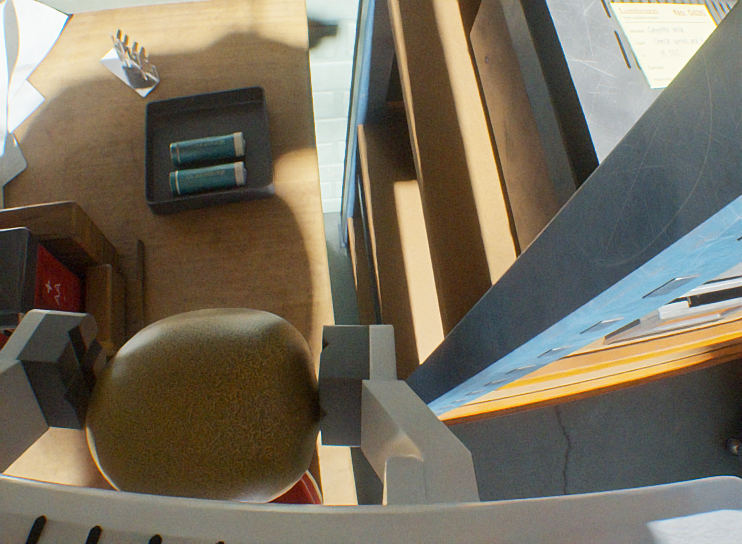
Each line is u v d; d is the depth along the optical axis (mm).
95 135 335
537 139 362
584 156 217
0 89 326
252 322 103
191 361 90
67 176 322
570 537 62
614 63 354
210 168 326
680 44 375
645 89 352
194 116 353
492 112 439
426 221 424
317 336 321
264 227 338
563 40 352
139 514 58
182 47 371
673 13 387
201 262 322
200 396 87
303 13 402
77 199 318
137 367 89
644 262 148
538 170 366
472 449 1144
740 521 63
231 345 95
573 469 1168
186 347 92
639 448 1213
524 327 239
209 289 317
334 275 1218
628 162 151
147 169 321
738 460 1248
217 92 346
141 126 344
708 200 119
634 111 343
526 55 243
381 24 628
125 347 96
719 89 111
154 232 322
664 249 138
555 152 226
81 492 59
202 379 89
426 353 718
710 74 113
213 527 58
